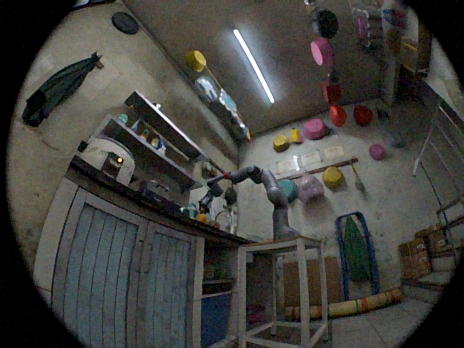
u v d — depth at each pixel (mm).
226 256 1074
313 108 2382
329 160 1967
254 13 1268
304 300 563
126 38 1026
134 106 1046
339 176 1687
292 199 1940
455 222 502
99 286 288
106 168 464
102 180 390
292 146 2384
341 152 1926
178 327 449
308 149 2216
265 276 1561
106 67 853
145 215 535
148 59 1308
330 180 1726
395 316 504
